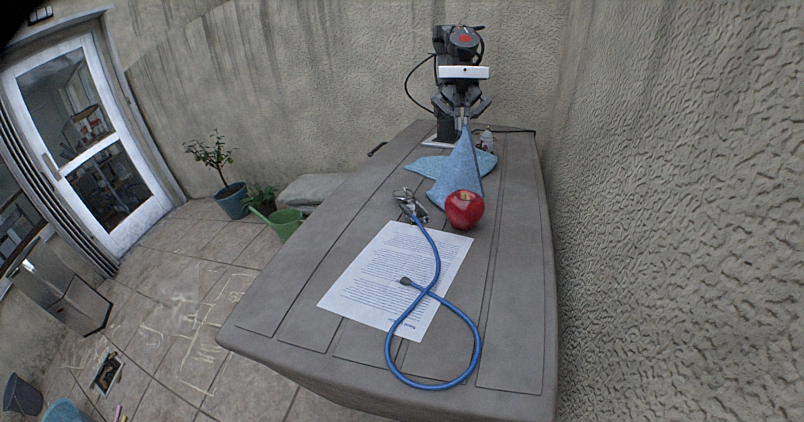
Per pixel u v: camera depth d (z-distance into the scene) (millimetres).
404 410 473
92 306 852
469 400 315
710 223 170
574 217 594
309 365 341
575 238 570
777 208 95
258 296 415
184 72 864
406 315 390
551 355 354
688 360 176
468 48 371
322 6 654
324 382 333
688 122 184
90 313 823
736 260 138
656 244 260
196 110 1119
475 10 650
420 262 468
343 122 1191
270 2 599
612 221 388
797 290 80
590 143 505
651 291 260
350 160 1394
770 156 93
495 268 460
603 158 433
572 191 629
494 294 422
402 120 1148
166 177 1587
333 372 336
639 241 300
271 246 1375
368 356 351
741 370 115
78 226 825
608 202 408
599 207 447
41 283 484
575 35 551
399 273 450
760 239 114
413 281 439
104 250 1131
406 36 785
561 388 466
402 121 1152
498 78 895
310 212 1341
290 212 1306
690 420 148
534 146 885
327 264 465
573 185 623
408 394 320
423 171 689
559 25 633
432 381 332
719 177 154
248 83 990
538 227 540
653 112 248
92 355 795
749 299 122
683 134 196
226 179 1638
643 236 291
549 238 522
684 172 205
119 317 993
